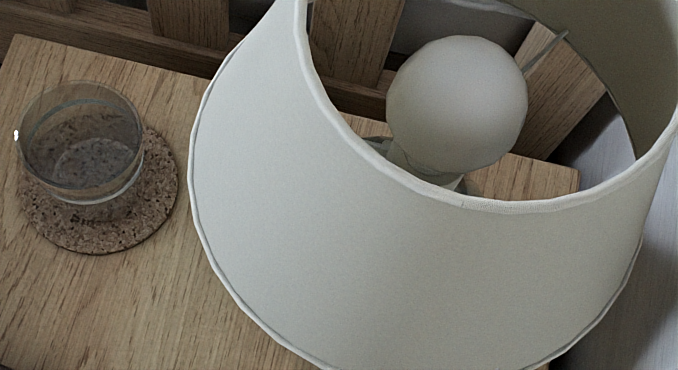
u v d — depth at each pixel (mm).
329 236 336
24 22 821
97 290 630
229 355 625
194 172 428
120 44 820
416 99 351
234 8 815
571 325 401
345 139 293
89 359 615
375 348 384
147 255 641
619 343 585
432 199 294
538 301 355
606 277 382
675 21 334
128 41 811
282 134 328
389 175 291
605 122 747
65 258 635
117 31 802
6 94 668
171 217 651
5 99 667
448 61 350
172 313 630
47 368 611
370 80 793
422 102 349
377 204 308
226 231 397
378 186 301
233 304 636
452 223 302
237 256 397
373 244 326
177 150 667
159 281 636
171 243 645
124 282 633
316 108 302
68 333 619
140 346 621
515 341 383
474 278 329
